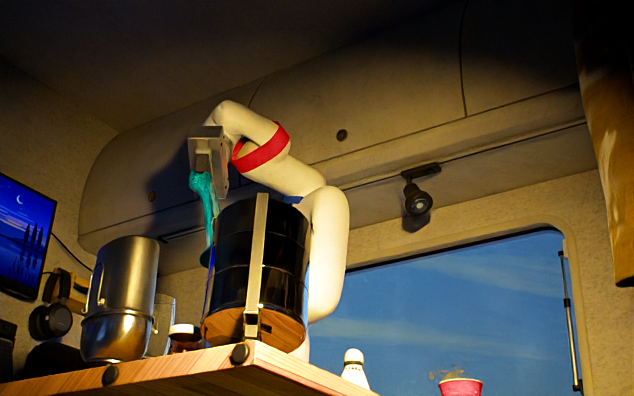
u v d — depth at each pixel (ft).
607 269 5.360
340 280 4.681
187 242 7.138
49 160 7.294
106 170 7.495
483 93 5.328
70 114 7.649
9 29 6.728
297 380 2.829
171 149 7.039
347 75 6.180
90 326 3.492
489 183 5.961
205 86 7.399
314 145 6.037
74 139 7.620
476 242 6.167
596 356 5.159
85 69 7.217
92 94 7.575
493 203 6.092
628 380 4.979
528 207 5.905
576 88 4.964
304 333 3.278
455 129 5.392
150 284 3.549
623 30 3.361
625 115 3.203
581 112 5.072
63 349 6.535
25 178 7.010
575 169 5.726
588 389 5.084
